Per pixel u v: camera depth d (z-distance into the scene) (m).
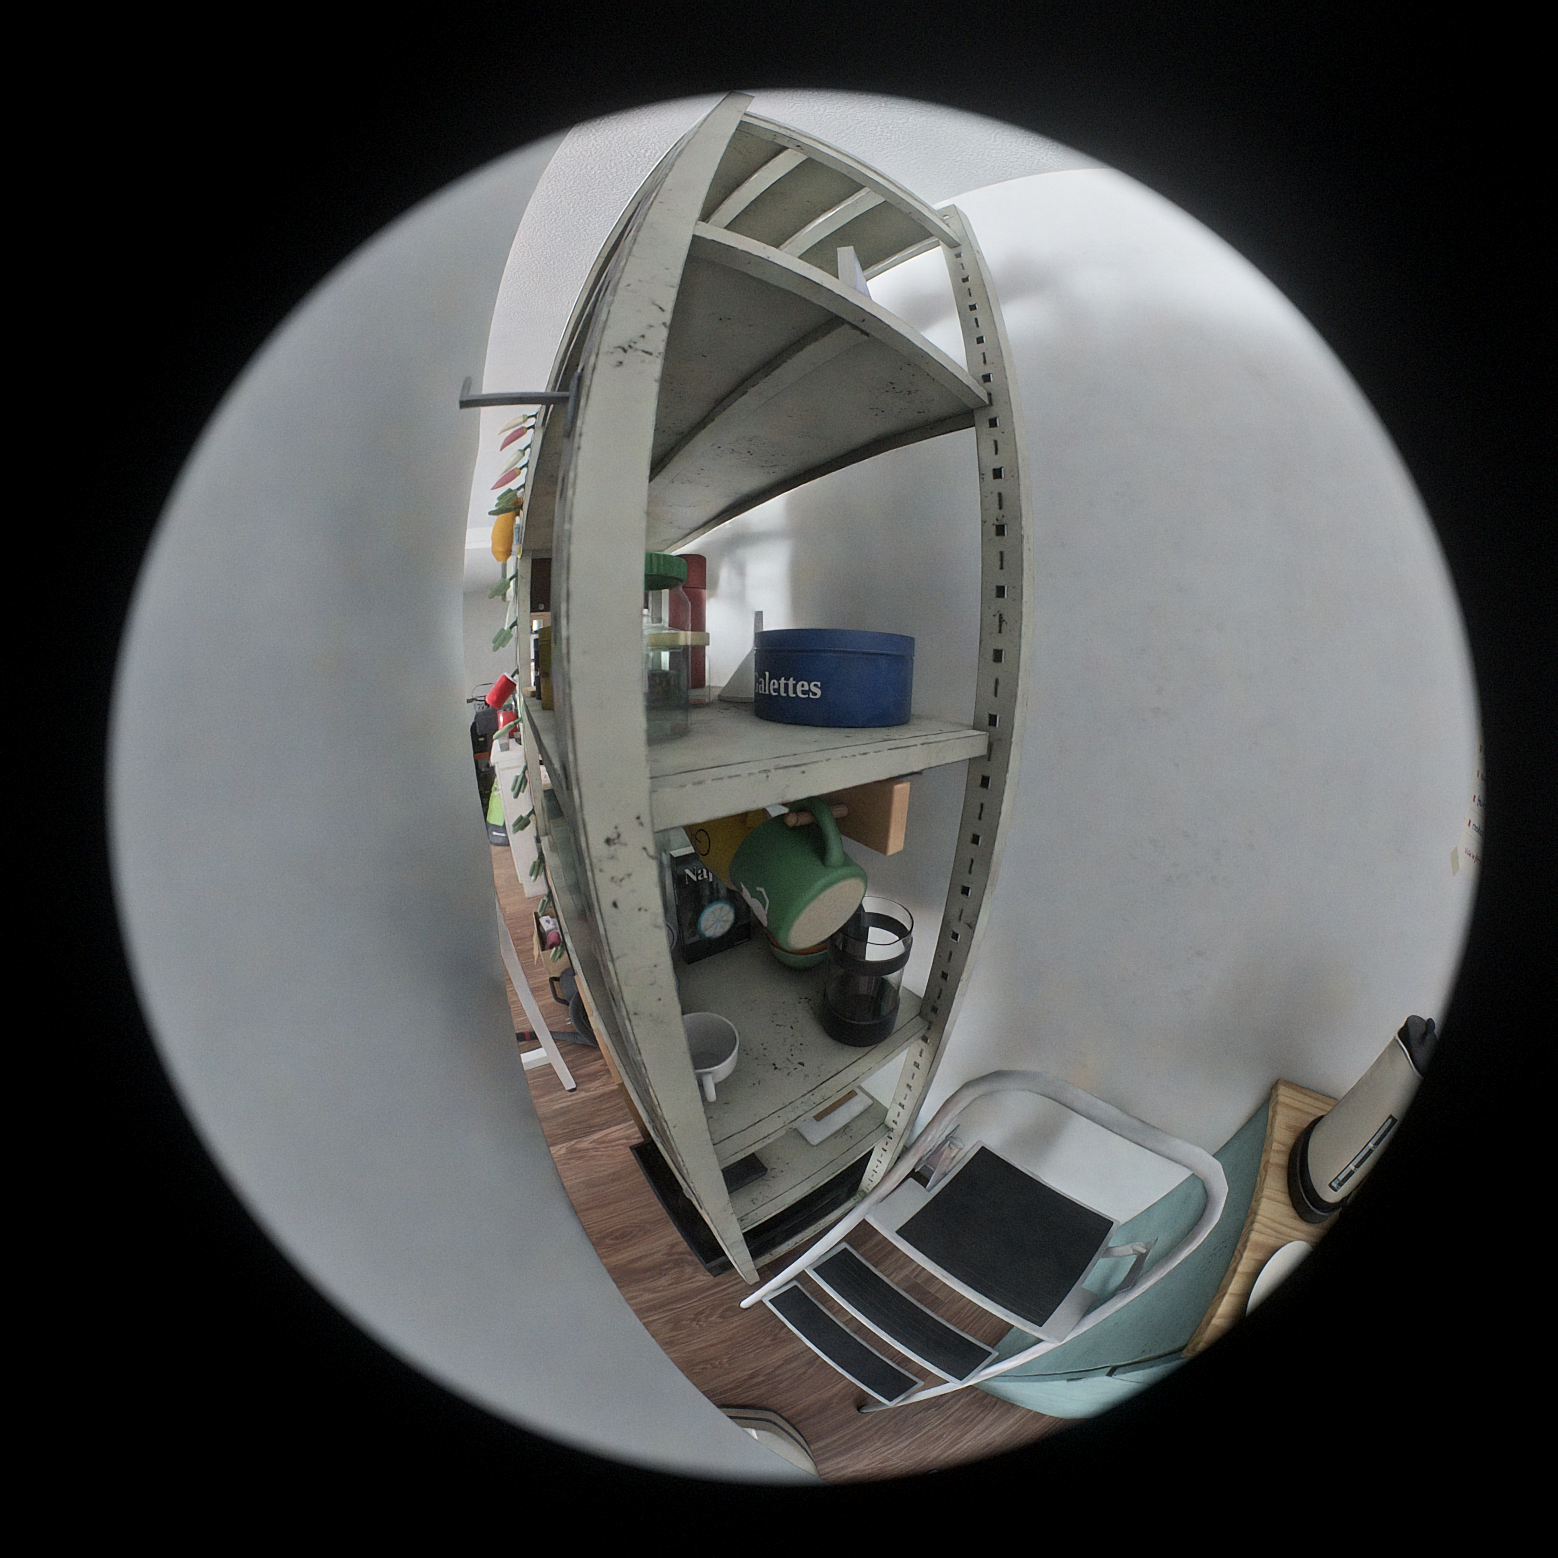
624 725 0.154
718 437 0.400
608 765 0.153
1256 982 0.278
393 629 0.199
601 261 0.224
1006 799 0.391
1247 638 0.272
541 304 0.497
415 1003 0.140
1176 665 0.360
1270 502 0.179
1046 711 0.524
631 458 0.122
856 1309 0.283
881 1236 0.660
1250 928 0.297
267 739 0.054
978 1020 0.685
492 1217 0.086
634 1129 0.964
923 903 0.767
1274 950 0.261
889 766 0.298
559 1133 0.883
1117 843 0.463
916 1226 0.313
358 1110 0.051
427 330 0.074
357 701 0.137
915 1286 0.494
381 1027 0.093
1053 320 0.281
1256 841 0.295
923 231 0.200
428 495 0.241
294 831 0.068
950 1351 0.172
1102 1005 0.483
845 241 0.249
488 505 1.938
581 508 0.119
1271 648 0.246
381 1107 0.064
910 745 0.308
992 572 0.344
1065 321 0.268
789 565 0.909
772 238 0.246
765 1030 0.494
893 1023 0.475
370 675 0.157
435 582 0.349
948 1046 0.751
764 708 0.403
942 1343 0.191
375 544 0.136
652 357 0.108
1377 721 0.122
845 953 0.434
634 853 0.169
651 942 0.184
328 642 0.097
